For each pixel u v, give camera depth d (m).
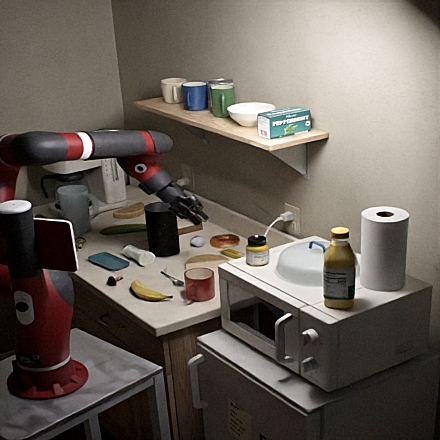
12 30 3.068
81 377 2.259
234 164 2.913
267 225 2.873
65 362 2.210
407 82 2.136
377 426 2.238
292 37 2.440
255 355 2.304
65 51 3.213
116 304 2.535
